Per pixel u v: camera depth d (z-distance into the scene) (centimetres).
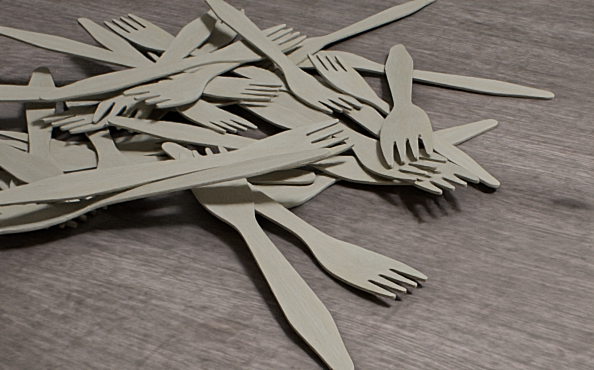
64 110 53.3
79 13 64.6
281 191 46.1
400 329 38.2
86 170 47.9
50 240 43.2
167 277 41.0
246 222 42.5
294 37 58.1
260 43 56.6
